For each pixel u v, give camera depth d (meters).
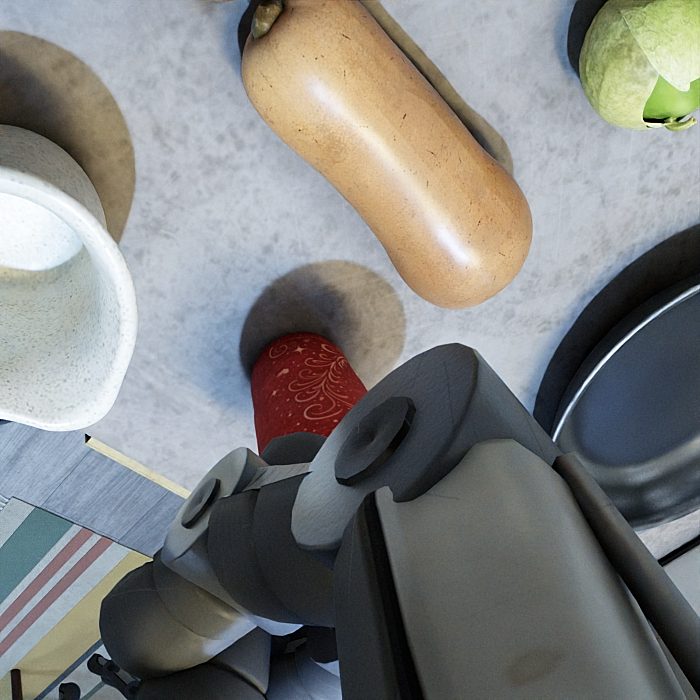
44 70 0.189
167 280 0.264
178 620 0.076
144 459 0.339
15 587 1.451
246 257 0.265
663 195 0.287
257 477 0.066
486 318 0.323
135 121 0.211
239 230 0.255
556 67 0.229
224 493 0.067
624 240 0.304
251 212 0.250
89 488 1.289
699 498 0.455
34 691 1.811
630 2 0.189
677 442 0.443
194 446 0.341
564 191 0.275
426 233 0.228
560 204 0.280
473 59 0.221
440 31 0.211
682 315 0.347
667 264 0.321
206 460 0.351
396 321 0.312
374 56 0.182
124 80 0.199
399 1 0.199
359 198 0.220
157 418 0.320
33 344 0.222
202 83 0.207
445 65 0.221
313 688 0.086
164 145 0.221
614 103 0.211
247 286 0.276
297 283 0.282
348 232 0.268
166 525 1.436
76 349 0.218
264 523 0.054
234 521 0.059
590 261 0.310
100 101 0.203
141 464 0.341
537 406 0.385
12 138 0.183
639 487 0.460
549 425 0.402
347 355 0.321
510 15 0.210
